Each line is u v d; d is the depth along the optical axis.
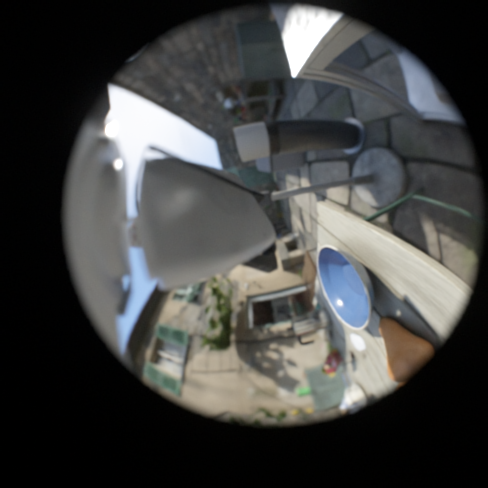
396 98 0.118
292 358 1.123
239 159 4.641
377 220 0.673
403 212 0.441
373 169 0.554
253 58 0.497
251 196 0.115
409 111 0.136
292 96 1.267
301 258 3.304
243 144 0.548
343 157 0.880
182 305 2.264
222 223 0.060
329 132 0.568
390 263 0.102
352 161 0.789
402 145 0.331
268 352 1.292
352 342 0.159
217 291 1.983
